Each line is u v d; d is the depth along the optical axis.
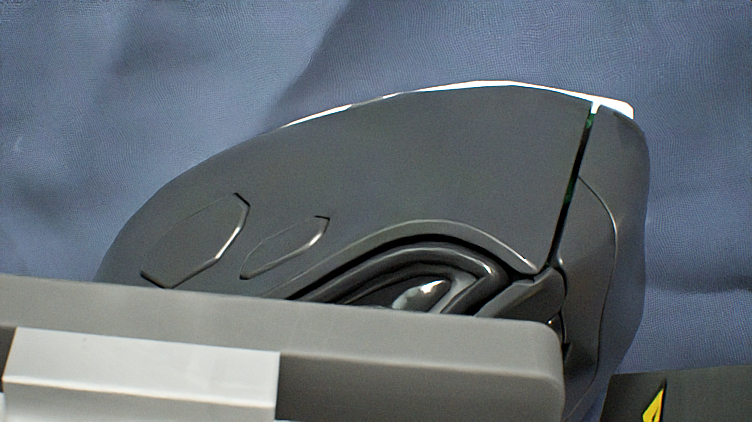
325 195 0.237
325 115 0.260
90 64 0.280
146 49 0.276
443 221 0.211
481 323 0.141
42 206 0.295
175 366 0.133
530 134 0.236
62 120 0.286
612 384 0.240
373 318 0.140
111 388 0.130
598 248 0.216
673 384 0.200
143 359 0.134
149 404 0.131
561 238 0.212
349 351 0.137
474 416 0.139
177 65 0.276
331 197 0.235
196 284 0.241
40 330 0.135
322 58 0.268
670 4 0.250
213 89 0.276
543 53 0.258
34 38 0.280
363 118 0.252
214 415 0.131
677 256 0.267
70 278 0.300
